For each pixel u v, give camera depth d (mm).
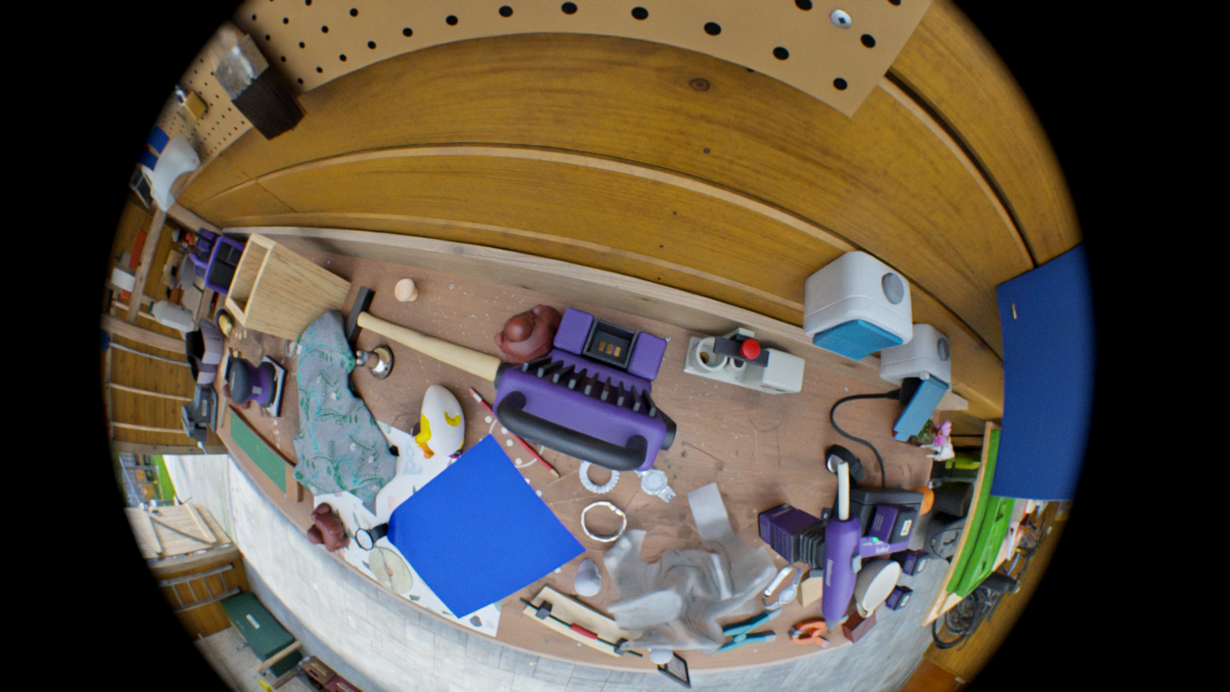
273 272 271
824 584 217
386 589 367
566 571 382
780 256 226
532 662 1084
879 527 280
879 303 163
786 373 350
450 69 112
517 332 357
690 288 350
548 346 396
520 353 385
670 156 163
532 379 217
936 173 75
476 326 438
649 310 399
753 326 346
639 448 181
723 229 220
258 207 298
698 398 421
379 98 128
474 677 1043
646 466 211
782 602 321
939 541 852
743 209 189
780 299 307
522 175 214
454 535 387
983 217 66
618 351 416
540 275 372
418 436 345
